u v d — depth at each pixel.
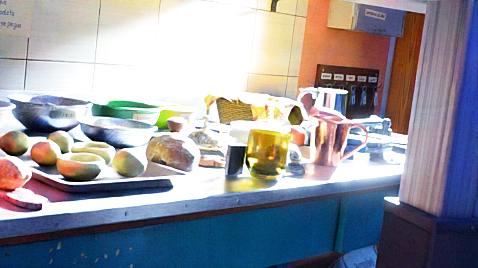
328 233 1.544
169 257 1.170
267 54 2.400
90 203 1.042
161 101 2.048
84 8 1.842
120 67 1.961
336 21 2.588
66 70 1.835
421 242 0.941
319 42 2.599
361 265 2.758
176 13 2.075
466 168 0.941
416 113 0.999
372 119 1.895
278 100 2.188
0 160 1.007
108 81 1.940
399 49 2.960
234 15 2.253
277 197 1.322
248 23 2.306
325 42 2.626
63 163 1.142
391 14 2.710
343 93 1.969
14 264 0.955
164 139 1.353
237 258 1.334
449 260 0.936
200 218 1.209
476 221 0.941
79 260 1.035
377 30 2.652
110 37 1.919
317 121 1.605
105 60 1.920
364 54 2.828
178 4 2.075
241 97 2.001
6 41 1.696
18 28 1.711
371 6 2.601
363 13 2.570
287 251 1.446
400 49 2.957
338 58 2.703
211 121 2.175
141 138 1.509
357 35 2.770
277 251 1.421
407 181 1.005
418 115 0.992
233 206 1.237
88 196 1.081
